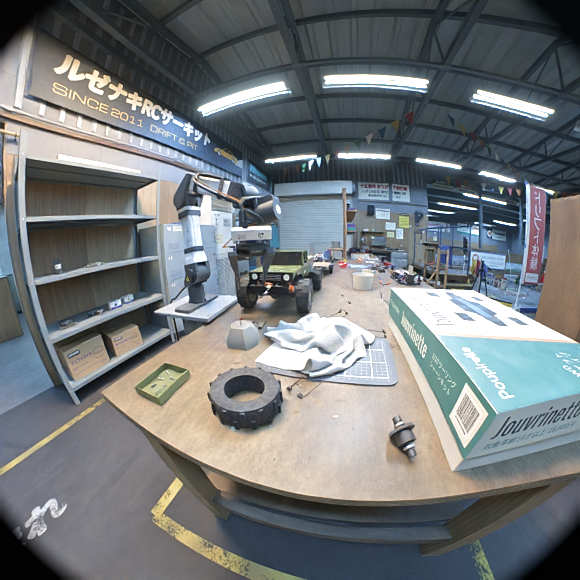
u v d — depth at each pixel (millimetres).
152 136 1534
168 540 268
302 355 387
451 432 145
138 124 1297
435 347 237
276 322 583
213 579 191
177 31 1023
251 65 1944
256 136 4126
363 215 5367
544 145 1723
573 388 67
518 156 2330
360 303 732
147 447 646
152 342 1540
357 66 1855
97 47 558
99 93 767
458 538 161
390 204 5085
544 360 116
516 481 71
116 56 718
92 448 501
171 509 382
